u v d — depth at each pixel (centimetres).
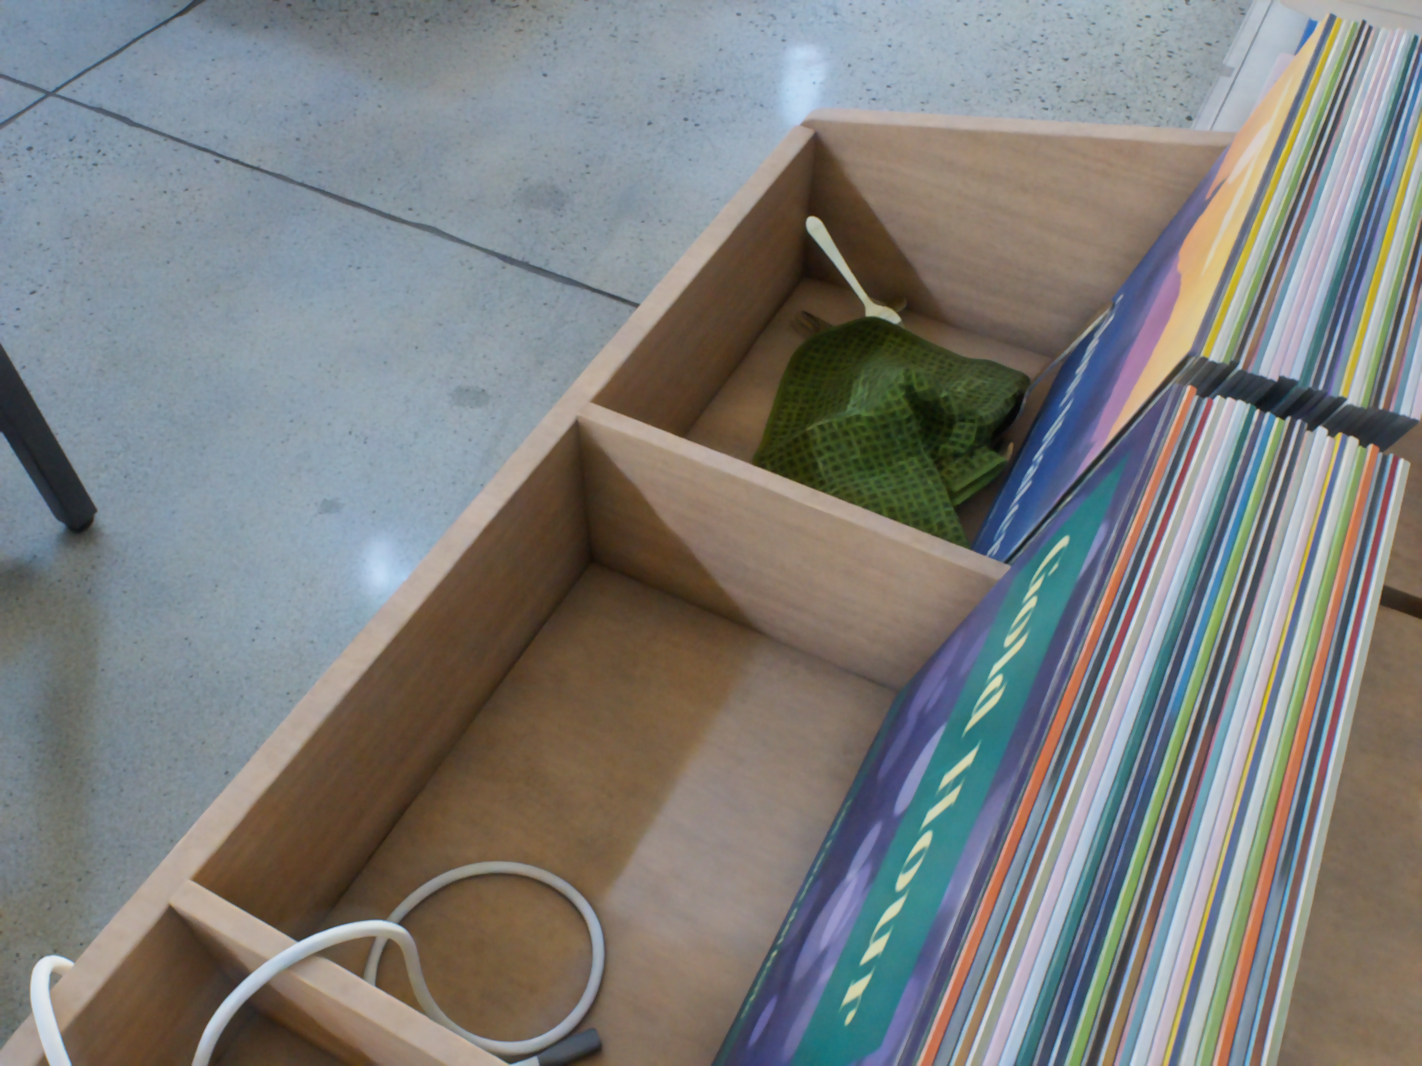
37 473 152.0
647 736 74.5
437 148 216.6
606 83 230.5
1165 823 38.1
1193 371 52.3
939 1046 34.0
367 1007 50.4
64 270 194.5
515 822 70.8
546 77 231.5
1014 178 86.8
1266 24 136.3
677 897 68.1
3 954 126.2
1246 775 39.1
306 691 146.2
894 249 96.0
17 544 159.7
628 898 68.0
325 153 215.3
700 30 242.9
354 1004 50.5
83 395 177.0
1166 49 240.1
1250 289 54.3
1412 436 60.4
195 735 142.3
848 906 52.2
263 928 52.5
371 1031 51.7
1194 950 35.6
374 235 201.0
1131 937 35.8
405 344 184.6
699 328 85.0
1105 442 57.8
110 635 151.0
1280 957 35.5
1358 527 45.7
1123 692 41.1
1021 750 39.9
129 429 172.9
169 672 147.7
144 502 164.5
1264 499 46.5
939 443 85.5
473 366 181.8
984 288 94.5
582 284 194.1
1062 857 37.3
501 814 71.1
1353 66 66.0
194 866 54.7
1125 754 39.6
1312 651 42.2
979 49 239.5
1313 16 85.3
